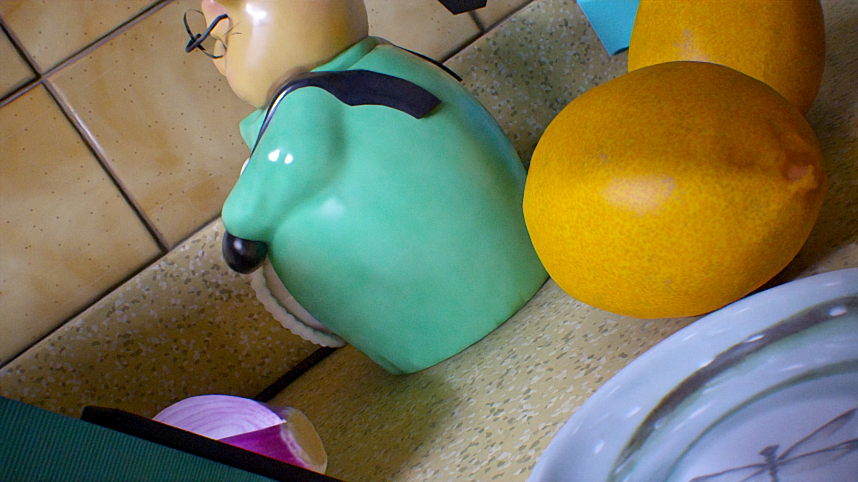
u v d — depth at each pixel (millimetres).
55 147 498
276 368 509
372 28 545
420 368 390
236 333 503
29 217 494
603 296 268
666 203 239
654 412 215
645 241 245
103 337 484
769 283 273
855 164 311
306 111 358
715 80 250
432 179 361
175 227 516
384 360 397
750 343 213
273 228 371
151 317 490
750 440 195
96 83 504
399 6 550
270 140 357
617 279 257
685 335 219
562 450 208
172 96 515
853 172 307
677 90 249
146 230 511
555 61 552
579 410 216
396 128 363
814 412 190
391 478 311
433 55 555
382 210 357
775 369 207
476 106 394
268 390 496
